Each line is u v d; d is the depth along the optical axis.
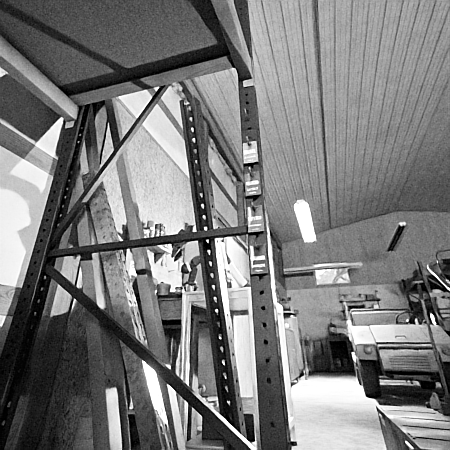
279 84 5.431
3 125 1.889
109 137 2.611
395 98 6.372
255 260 1.171
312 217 10.969
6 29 1.493
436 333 4.513
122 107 2.883
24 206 1.932
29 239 1.928
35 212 1.998
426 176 9.562
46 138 2.179
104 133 2.573
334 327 10.645
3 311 1.718
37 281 1.440
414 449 1.142
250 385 3.476
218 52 1.617
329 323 10.972
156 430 1.153
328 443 2.249
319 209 10.485
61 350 1.849
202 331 3.170
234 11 1.390
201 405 1.057
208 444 1.588
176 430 1.407
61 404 1.798
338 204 10.441
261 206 1.262
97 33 1.511
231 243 3.684
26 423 1.617
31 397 1.652
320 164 8.006
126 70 1.706
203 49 1.599
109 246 1.438
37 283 1.438
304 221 6.834
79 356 1.956
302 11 4.382
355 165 8.412
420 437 1.183
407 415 1.574
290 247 12.513
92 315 1.420
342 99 6.088
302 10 4.372
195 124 1.414
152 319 1.641
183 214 3.810
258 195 1.316
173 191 3.643
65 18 1.445
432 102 6.741
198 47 1.588
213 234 1.317
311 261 12.050
